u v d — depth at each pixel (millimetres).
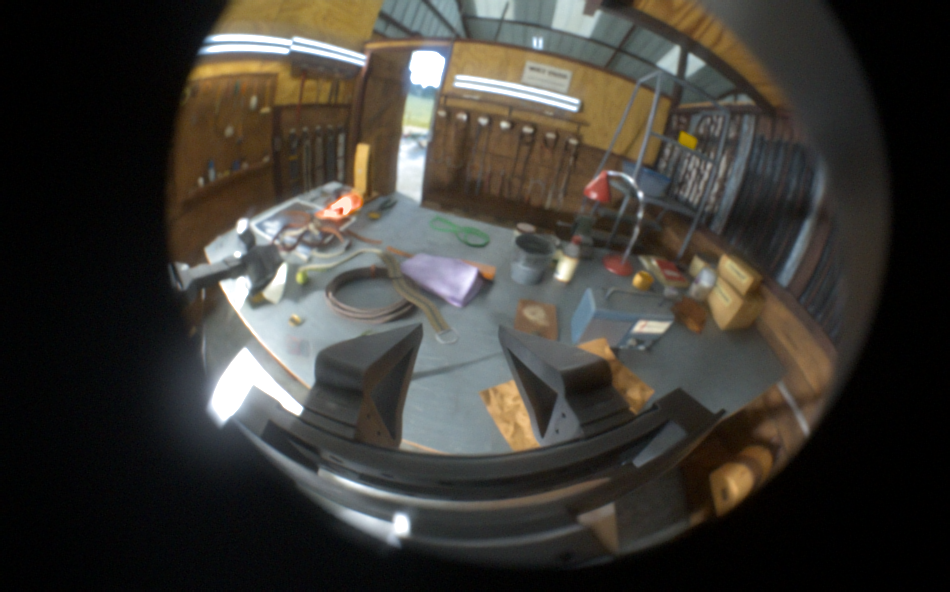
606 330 504
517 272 742
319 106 1482
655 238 1889
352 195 818
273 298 282
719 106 989
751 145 916
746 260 848
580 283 832
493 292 679
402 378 71
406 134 6651
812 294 346
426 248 797
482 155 2199
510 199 2351
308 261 478
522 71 1909
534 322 591
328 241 589
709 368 444
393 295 534
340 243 635
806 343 266
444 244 858
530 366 79
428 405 291
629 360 499
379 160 2751
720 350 516
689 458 311
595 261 1025
